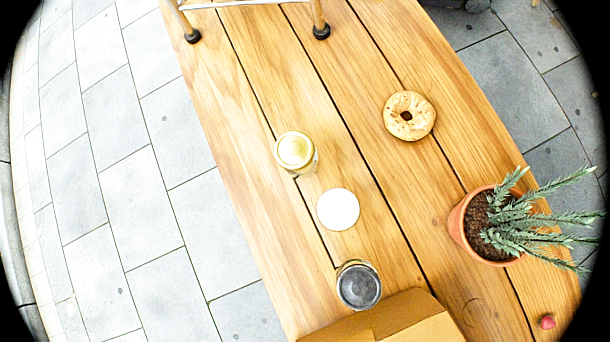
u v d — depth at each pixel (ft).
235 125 1.677
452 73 1.529
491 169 1.408
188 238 4.350
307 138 1.272
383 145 1.520
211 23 1.843
